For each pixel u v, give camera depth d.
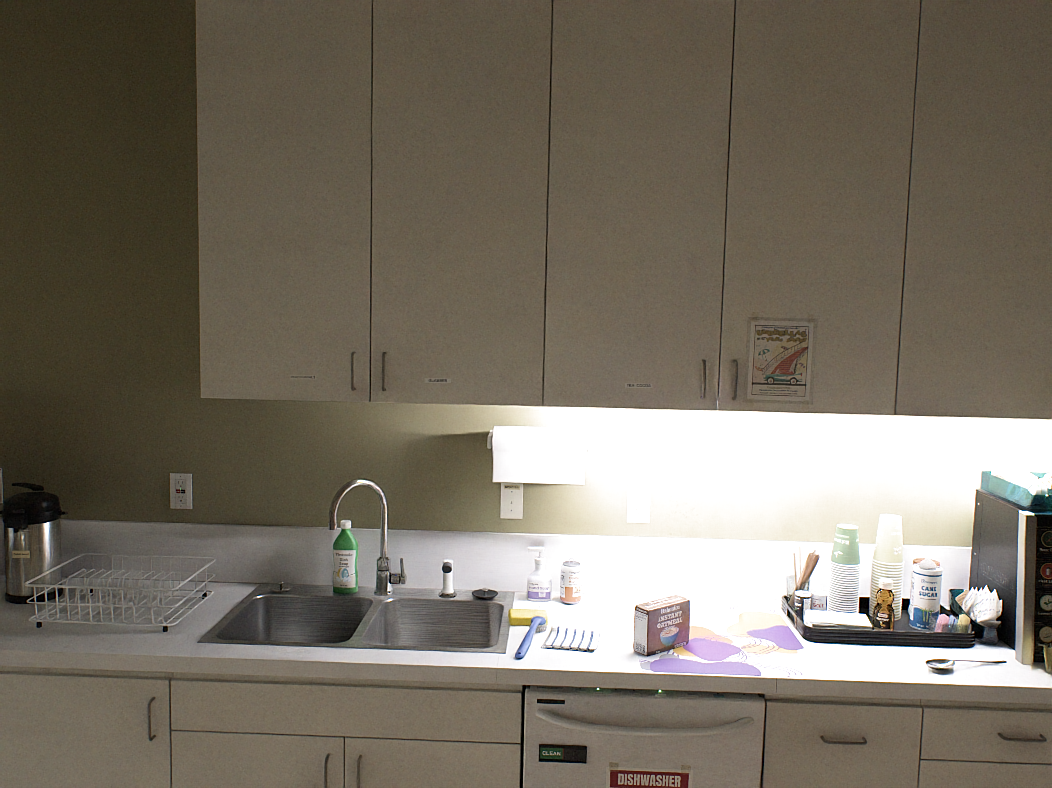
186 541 2.940
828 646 2.497
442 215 2.524
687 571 2.888
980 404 2.519
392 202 2.526
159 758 2.378
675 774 2.303
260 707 2.353
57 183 2.862
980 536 2.700
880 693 2.269
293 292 2.561
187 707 2.361
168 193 2.852
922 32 2.429
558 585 2.908
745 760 2.292
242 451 2.924
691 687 2.285
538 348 2.550
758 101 2.462
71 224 2.873
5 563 2.714
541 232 2.518
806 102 2.458
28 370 2.924
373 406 2.894
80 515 2.965
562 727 2.299
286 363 2.581
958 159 2.458
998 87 2.435
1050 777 2.293
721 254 2.506
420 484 2.913
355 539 2.853
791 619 2.683
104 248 2.876
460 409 2.884
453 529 2.923
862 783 2.313
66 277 2.890
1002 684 2.264
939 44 2.430
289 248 2.549
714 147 2.478
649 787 2.311
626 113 2.478
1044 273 2.478
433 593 2.873
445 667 2.304
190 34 2.801
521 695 2.326
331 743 2.356
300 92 2.506
